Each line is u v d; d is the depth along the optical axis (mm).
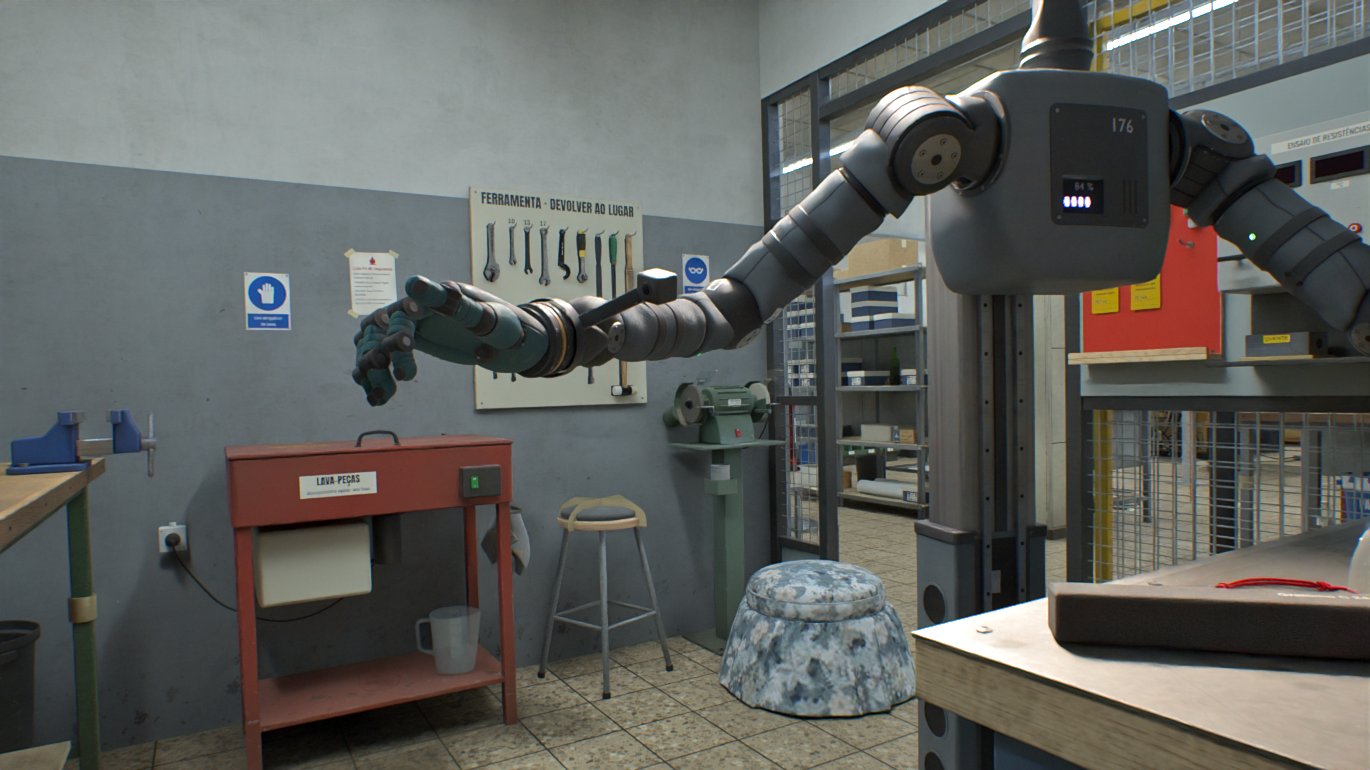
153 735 2420
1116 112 830
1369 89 1686
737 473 3226
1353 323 803
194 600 2471
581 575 3126
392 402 2762
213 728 2501
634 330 717
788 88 3370
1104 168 827
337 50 2655
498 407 2929
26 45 2246
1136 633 374
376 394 500
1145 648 375
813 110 3225
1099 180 825
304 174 2611
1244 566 527
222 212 2495
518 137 2973
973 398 994
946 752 1018
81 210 2314
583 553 3129
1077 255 824
